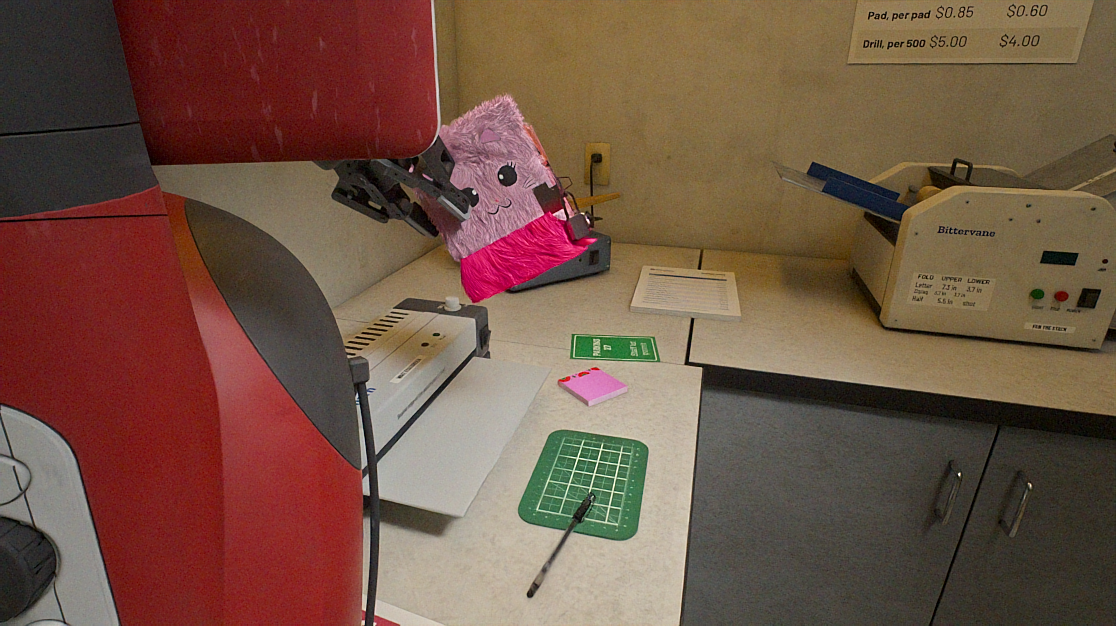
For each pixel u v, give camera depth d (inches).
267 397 8.55
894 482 36.43
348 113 6.99
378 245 52.48
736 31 54.43
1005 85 49.41
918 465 35.57
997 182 46.70
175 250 7.29
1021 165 51.03
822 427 36.66
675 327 42.65
